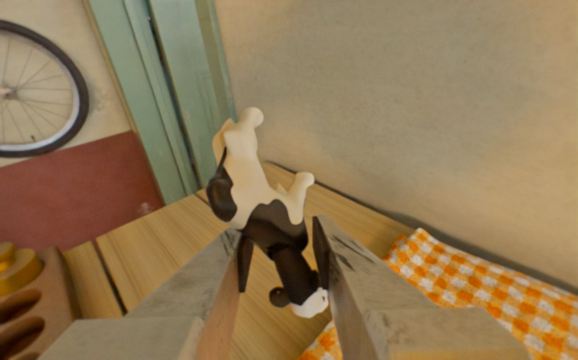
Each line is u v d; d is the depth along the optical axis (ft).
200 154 4.759
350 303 0.206
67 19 3.744
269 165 1.641
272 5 1.254
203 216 1.263
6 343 0.742
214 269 0.238
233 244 0.292
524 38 0.686
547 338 0.641
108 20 3.516
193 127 4.527
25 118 3.782
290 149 1.580
